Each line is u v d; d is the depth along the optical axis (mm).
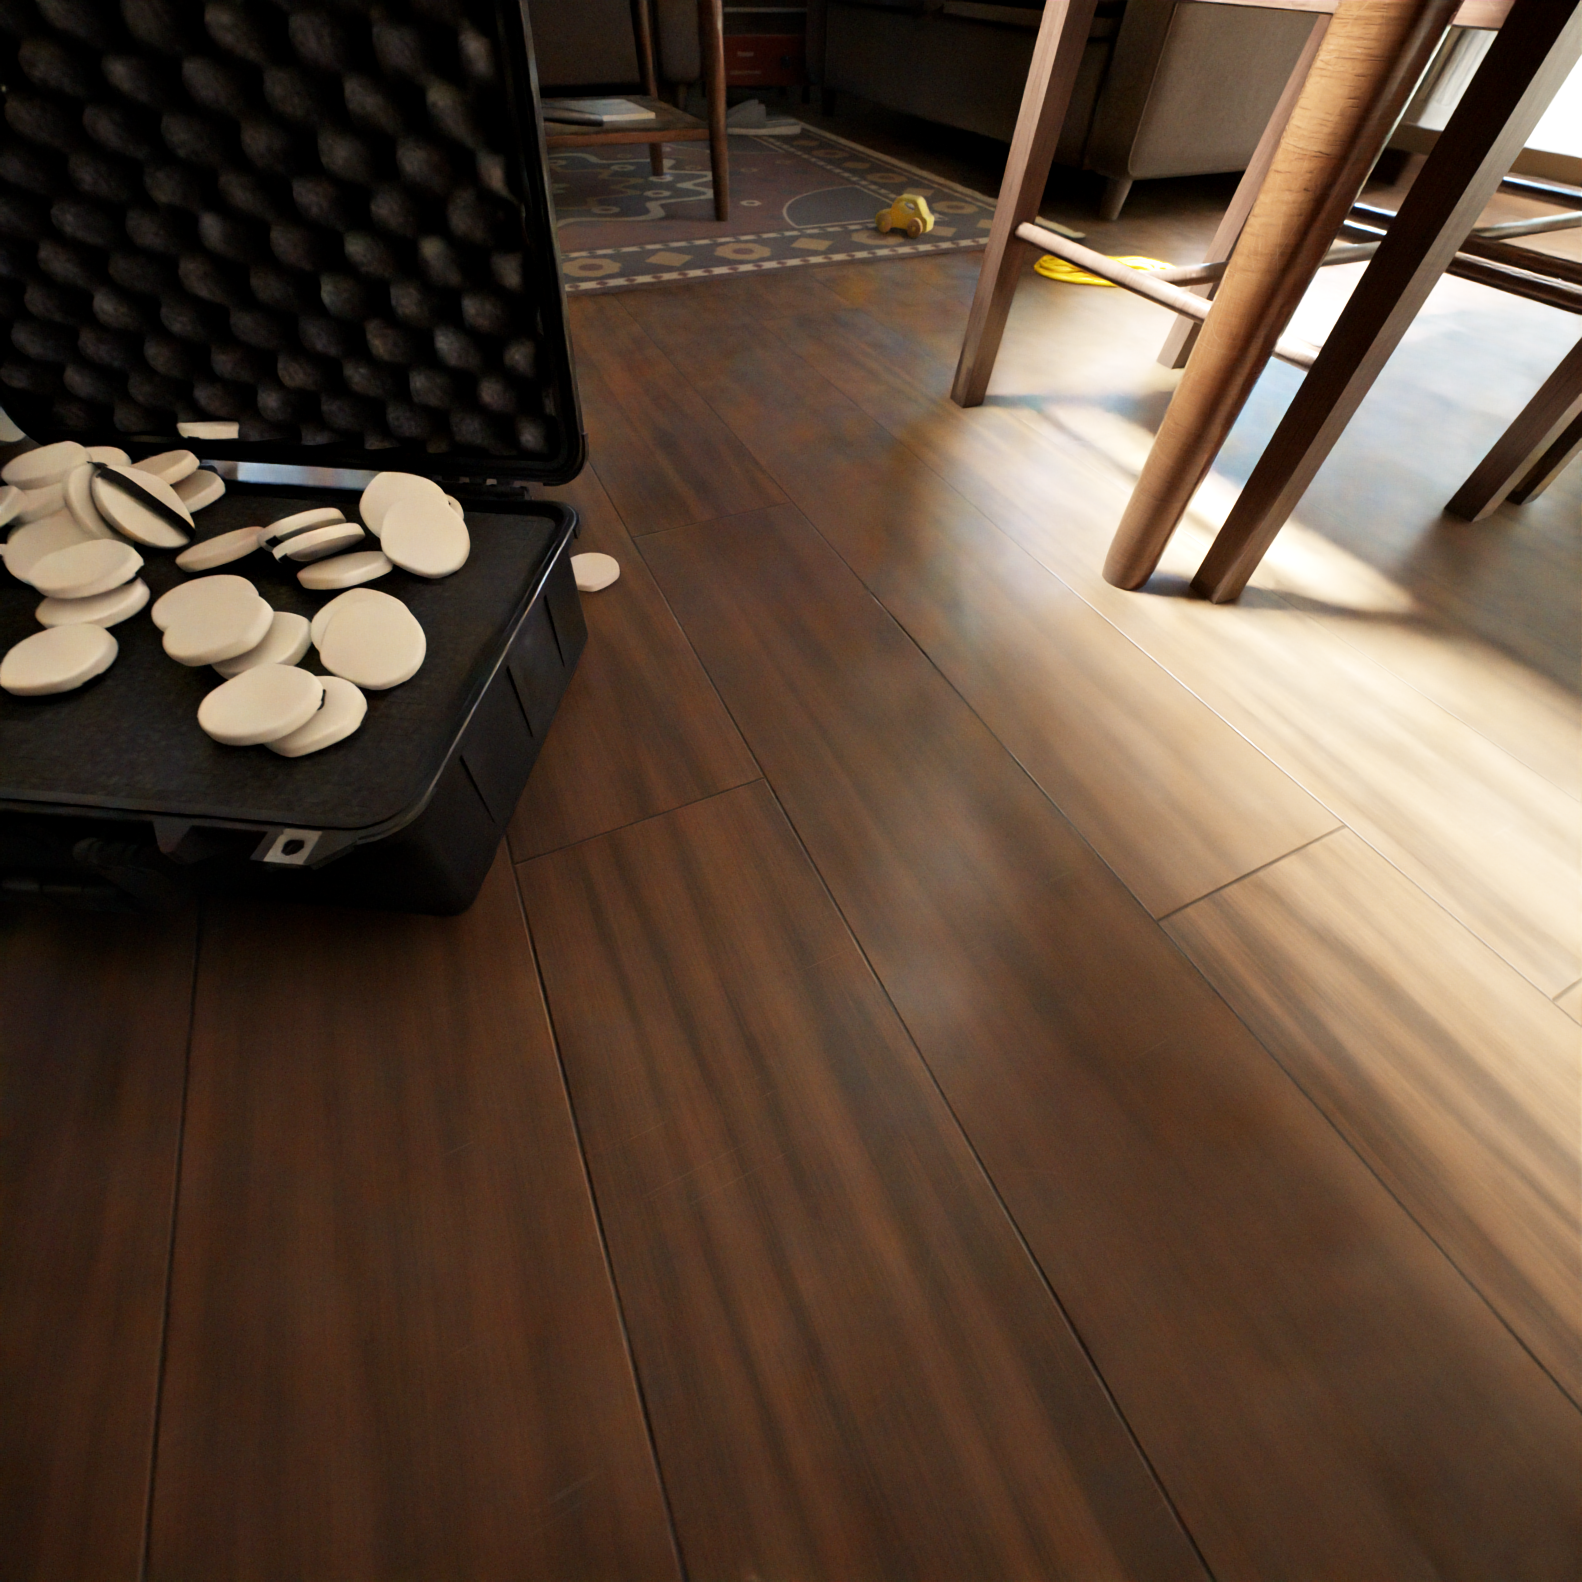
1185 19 1315
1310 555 728
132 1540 267
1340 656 624
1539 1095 386
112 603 417
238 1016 395
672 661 597
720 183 1429
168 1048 383
